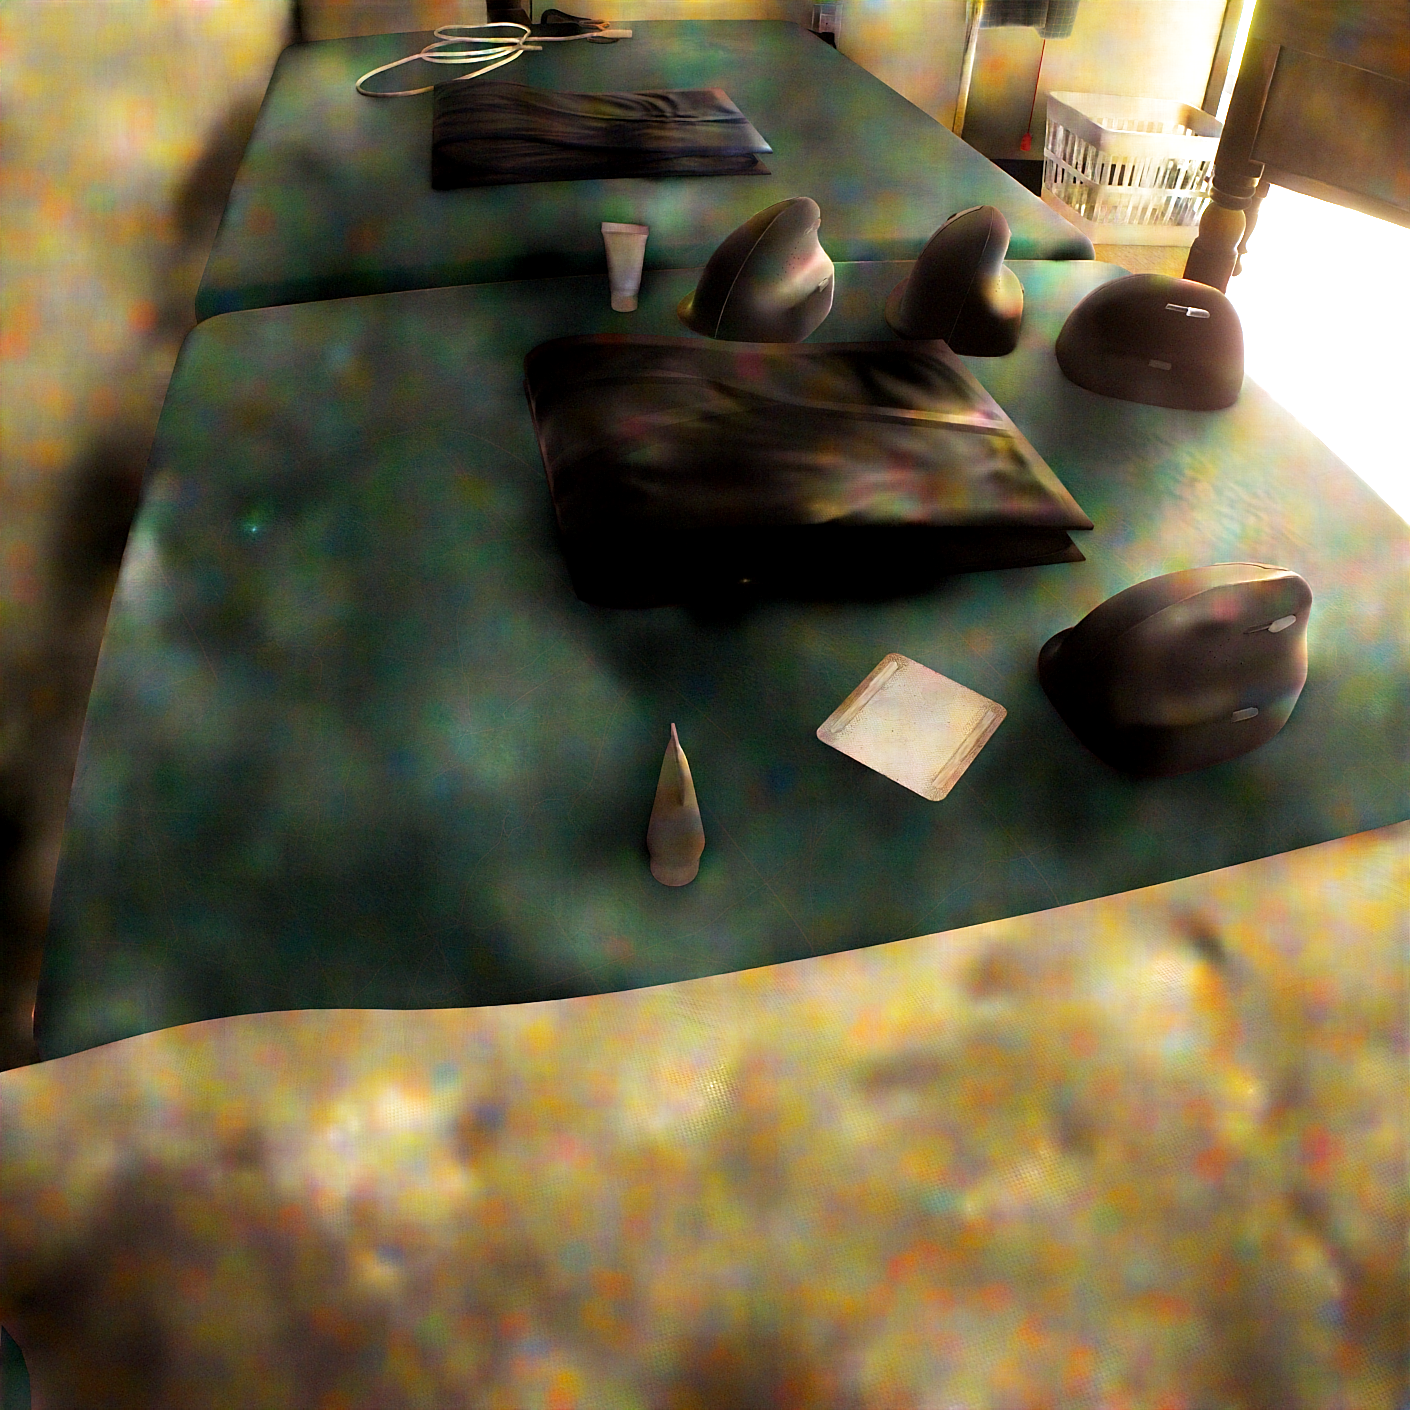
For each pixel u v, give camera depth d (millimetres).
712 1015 248
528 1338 185
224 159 1202
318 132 953
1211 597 382
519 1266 196
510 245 754
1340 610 493
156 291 862
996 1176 202
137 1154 237
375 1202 213
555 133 845
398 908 362
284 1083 241
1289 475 580
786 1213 199
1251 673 406
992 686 445
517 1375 181
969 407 563
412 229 771
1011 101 2581
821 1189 202
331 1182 219
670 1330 183
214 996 335
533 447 557
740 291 622
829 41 2353
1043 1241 190
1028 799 405
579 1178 209
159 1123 240
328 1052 248
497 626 460
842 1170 206
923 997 246
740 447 501
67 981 335
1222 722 396
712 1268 191
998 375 635
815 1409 170
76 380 645
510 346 636
